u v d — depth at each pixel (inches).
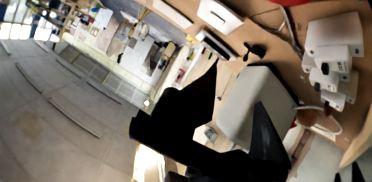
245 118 10.79
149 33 261.99
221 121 13.74
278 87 10.53
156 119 2.77
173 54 260.99
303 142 16.37
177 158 2.93
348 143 4.89
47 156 45.28
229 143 35.10
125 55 276.82
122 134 131.63
